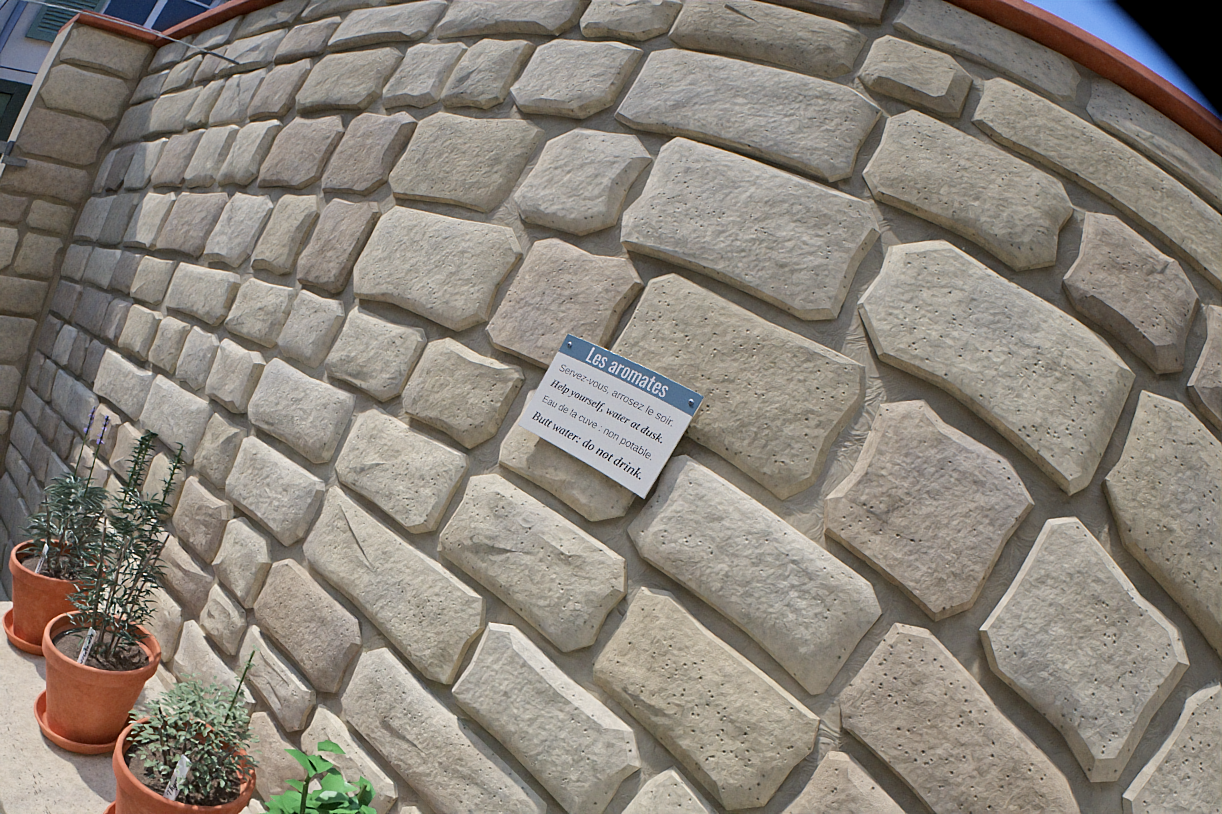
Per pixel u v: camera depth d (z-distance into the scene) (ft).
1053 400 0.676
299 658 2.715
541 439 1.781
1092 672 0.779
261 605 2.855
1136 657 0.678
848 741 1.330
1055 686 0.862
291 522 2.662
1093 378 0.561
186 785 2.414
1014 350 0.705
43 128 3.245
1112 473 0.616
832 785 1.349
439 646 2.198
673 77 1.000
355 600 2.466
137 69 3.119
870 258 0.919
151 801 2.220
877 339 0.982
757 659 1.480
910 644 1.137
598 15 1.015
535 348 1.702
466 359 1.891
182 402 3.163
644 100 1.111
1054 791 0.901
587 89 1.209
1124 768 0.763
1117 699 0.737
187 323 3.123
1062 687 0.847
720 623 1.539
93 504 2.936
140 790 2.214
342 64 1.859
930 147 0.581
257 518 2.820
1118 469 0.598
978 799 1.053
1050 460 0.739
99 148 3.656
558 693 1.882
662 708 1.665
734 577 1.443
